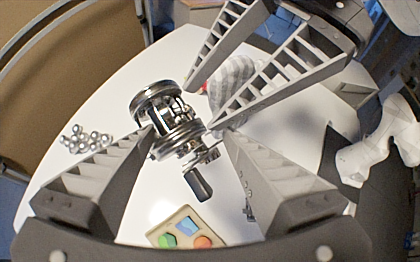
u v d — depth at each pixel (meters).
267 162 0.102
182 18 1.265
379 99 2.144
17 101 0.364
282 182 0.075
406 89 1.278
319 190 0.076
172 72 0.697
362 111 1.835
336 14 0.068
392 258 0.700
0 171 0.293
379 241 0.894
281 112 0.655
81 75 0.738
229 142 0.148
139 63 0.713
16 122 0.389
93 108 0.569
